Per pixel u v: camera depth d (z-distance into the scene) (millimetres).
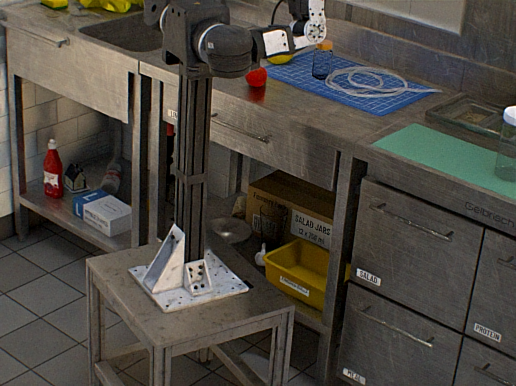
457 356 2490
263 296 2596
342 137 2478
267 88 2746
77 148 3815
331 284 2700
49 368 3000
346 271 2923
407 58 2916
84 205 3409
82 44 3029
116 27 3245
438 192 2385
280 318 2565
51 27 3107
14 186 3573
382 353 2654
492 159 2422
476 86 2793
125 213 3377
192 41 2248
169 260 2533
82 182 3622
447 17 2792
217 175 3644
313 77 2844
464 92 2761
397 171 2395
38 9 3292
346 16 3033
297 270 3009
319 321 2778
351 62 2987
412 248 2476
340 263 2660
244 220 3261
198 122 2398
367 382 2725
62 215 3465
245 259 2759
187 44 2253
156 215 3100
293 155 2642
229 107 2700
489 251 2327
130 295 2554
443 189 2323
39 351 3073
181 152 2450
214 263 2709
